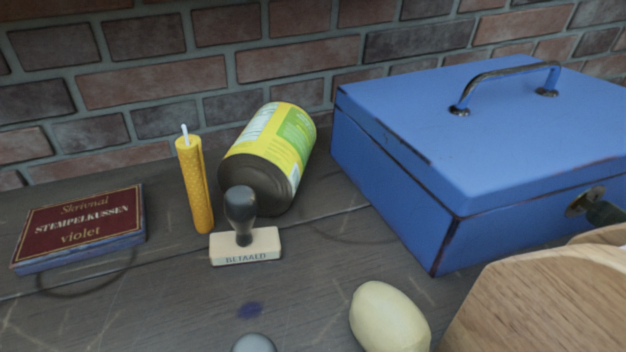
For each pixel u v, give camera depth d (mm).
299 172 302
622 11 548
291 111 337
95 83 381
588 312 114
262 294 251
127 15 354
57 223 301
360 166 327
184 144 252
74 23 344
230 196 240
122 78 387
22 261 268
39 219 306
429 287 249
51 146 411
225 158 289
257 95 449
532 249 271
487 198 209
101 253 288
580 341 119
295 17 402
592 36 560
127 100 403
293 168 289
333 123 368
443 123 272
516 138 249
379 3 422
